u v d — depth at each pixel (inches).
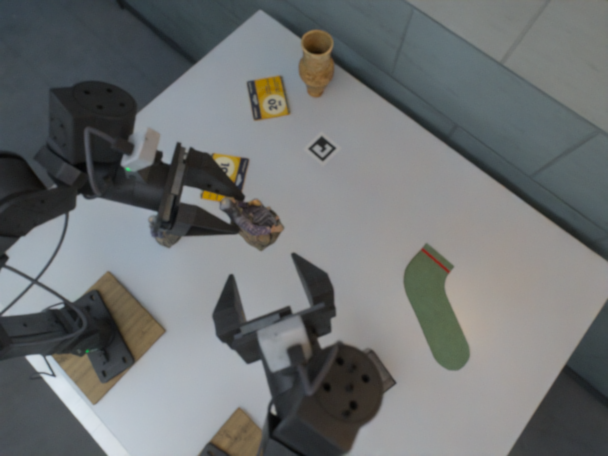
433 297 32.16
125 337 30.91
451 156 36.32
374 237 33.91
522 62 27.93
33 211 14.08
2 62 82.89
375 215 34.53
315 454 10.68
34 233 34.04
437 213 34.59
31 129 77.92
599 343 49.54
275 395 13.35
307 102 38.14
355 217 34.48
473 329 31.51
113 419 29.49
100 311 31.15
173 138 36.93
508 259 33.29
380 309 32.01
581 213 34.85
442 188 35.33
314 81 34.43
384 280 32.75
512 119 32.43
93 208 34.76
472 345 31.13
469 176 35.69
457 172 35.82
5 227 13.70
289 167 35.98
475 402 29.84
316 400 10.11
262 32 40.81
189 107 37.99
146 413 29.61
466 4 27.67
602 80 24.98
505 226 34.21
